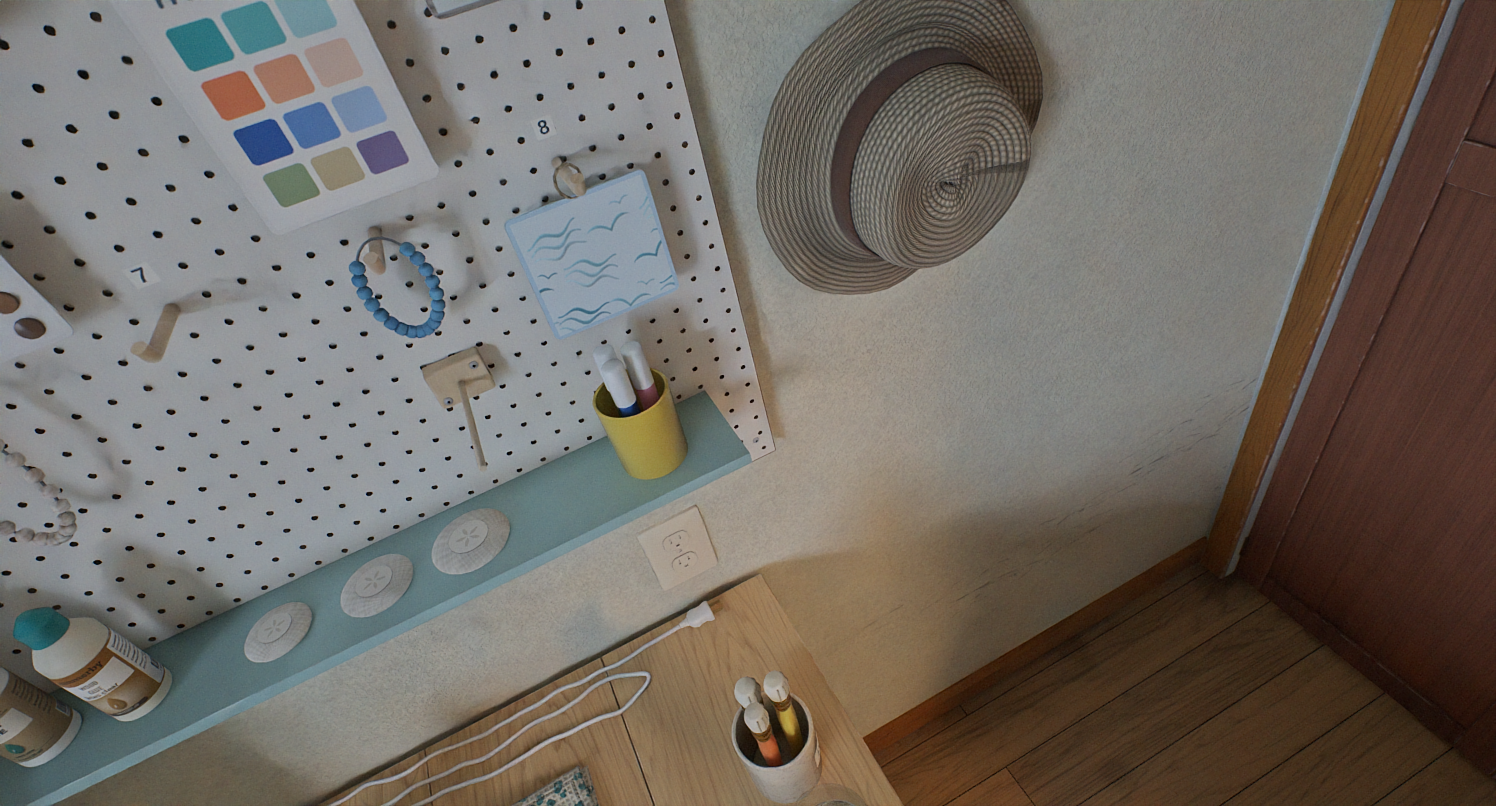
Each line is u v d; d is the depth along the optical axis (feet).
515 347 2.257
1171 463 4.705
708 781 2.813
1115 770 4.806
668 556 3.160
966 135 2.124
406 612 2.194
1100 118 2.843
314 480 2.220
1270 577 5.285
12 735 1.963
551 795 2.861
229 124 1.574
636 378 2.237
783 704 2.453
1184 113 3.020
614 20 1.873
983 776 4.931
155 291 1.777
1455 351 3.580
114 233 1.681
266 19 1.505
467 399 2.096
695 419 2.559
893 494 3.627
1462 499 3.849
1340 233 3.707
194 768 2.730
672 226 2.255
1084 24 2.572
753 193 2.392
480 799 2.932
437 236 1.981
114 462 1.953
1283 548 5.069
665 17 1.919
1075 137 2.842
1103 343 3.670
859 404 3.163
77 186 1.607
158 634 2.284
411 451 2.312
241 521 2.194
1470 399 3.611
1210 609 5.442
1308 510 4.749
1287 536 4.994
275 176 1.661
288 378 2.022
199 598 2.275
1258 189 3.509
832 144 2.248
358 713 2.926
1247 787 4.598
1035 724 5.103
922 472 3.627
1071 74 2.668
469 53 1.779
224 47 1.501
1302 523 4.836
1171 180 3.213
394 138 1.718
